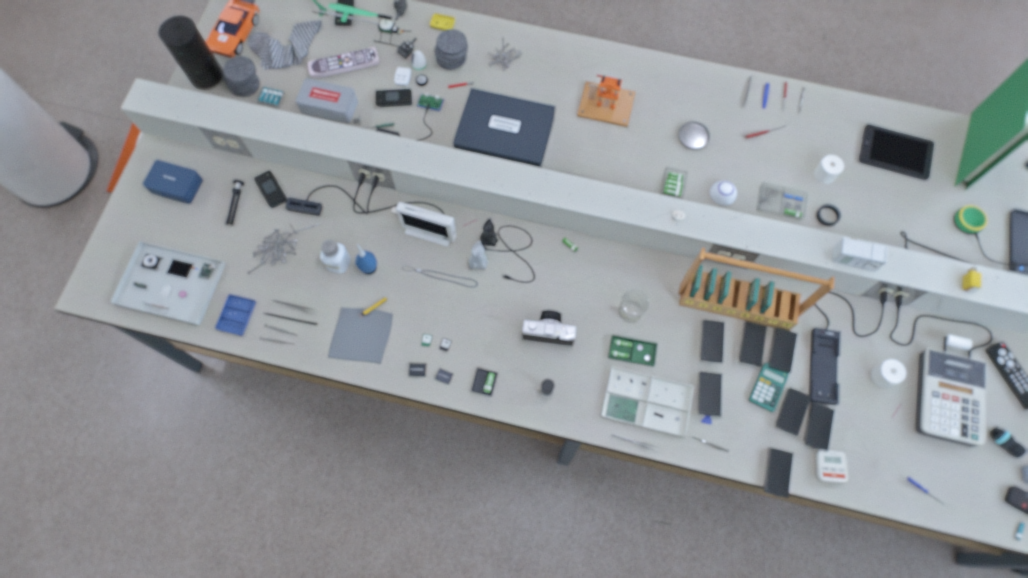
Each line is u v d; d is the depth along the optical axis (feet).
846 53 10.145
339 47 7.063
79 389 8.370
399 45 7.079
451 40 6.797
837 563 7.787
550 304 6.151
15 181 8.566
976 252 6.360
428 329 6.062
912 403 5.882
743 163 6.652
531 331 5.805
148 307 6.100
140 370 8.456
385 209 6.442
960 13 10.411
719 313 6.103
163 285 6.170
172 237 6.335
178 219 6.397
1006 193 6.569
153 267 6.184
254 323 6.066
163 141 6.674
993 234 6.423
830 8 10.420
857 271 5.859
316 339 6.022
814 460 5.714
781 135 6.761
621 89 6.877
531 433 7.461
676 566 7.760
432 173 6.137
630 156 6.666
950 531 5.536
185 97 6.380
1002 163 6.678
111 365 8.473
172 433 8.204
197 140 6.561
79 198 9.234
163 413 8.282
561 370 5.950
